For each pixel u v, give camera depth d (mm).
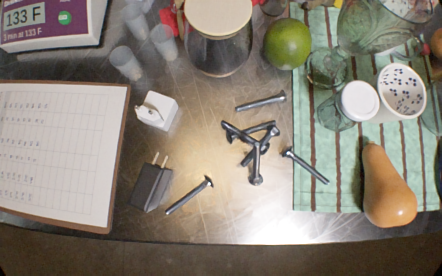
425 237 1105
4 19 311
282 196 311
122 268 1086
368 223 302
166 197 310
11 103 333
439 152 318
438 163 314
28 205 302
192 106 336
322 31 357
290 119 332
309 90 337
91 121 327
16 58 354
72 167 313
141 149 323
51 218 300
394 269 1076
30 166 313
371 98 252
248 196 311
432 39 338
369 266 1084
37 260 1082
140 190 260
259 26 363
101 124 326
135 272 1083
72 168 313
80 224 299
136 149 323
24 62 352
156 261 1095
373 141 304
